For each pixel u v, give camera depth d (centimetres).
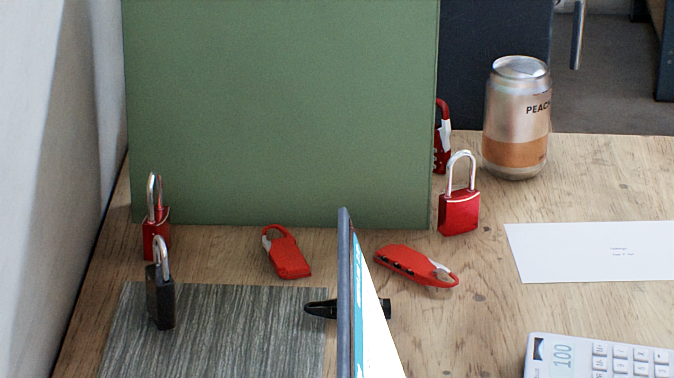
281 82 149.6
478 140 173.7
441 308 144.2
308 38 147.5
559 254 152.8
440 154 165.2
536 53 188.8
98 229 156.7
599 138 174.6
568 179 166.2
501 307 144.5
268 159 153.3
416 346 138.9
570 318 143.1
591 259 152.0
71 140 141.8
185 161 153.6
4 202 117.3
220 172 154.1
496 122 162.8
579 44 199.7
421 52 147.9
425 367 136.1
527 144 163.1
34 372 129.3
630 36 393.9
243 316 142.3
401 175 153.9
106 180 160.4
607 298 146.1
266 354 137.1
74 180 143.8
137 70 149.3
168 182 154.7
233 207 155.8
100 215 157.6
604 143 173.5
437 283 146.5
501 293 146.6
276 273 149.1
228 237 154.8
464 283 148.0
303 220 156.3
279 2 145.9
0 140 115.5
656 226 157.7
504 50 188.8
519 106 161.0
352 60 148.4
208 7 146.2
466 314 143.4
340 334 98.9
